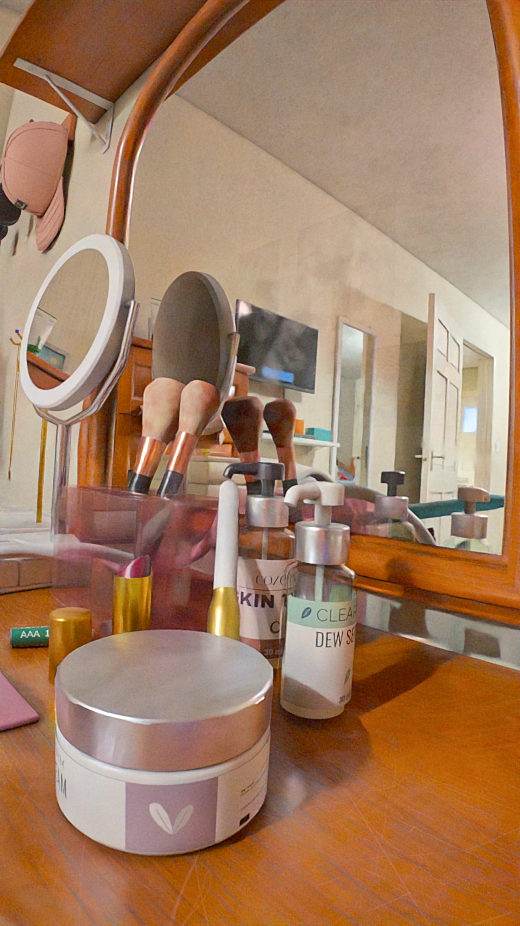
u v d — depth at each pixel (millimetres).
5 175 852
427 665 255
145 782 110
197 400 320
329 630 184
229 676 138
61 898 95
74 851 111
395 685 228
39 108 1119
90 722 114
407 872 110
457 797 142
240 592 234
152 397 350
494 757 164
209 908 97
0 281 1211
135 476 347
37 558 362
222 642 166
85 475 562
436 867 111
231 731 118
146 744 110
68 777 119
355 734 182
